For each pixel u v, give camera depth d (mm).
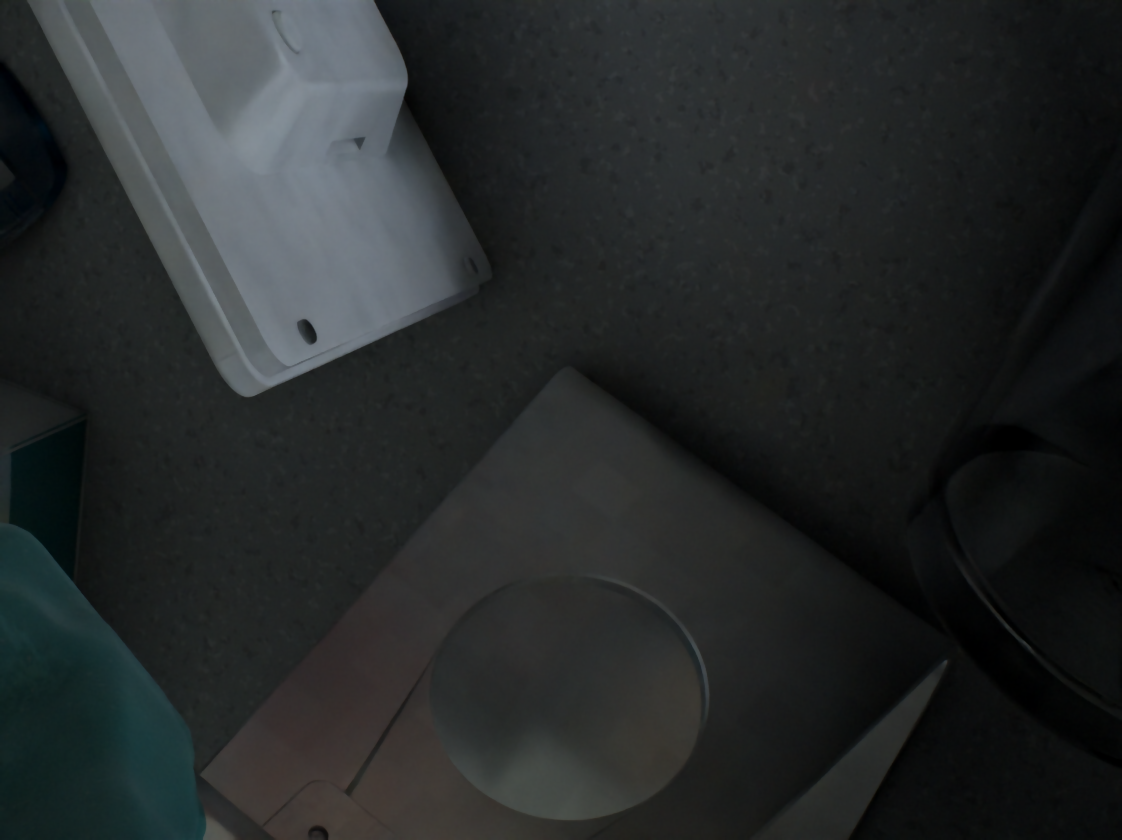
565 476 448
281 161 386
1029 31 409
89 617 173
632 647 487
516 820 391
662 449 457
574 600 492
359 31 428
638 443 457
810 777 407
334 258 393
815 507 459
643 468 453
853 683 424
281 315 355
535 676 503
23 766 158
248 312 344
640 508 445
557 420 458
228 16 374
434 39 483
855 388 447
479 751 517
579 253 476
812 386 453
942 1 418
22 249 566
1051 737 441
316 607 541
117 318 554
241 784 387
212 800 366
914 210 431
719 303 460
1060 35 406
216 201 354
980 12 414
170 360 547
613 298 474
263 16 377
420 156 477
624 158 464
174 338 545
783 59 439
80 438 567
